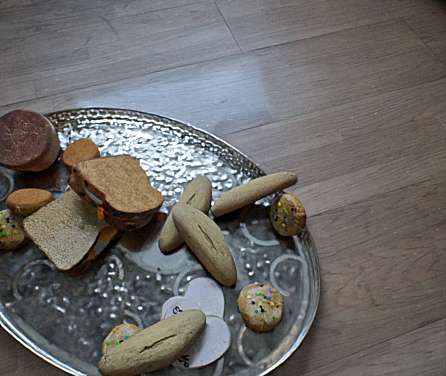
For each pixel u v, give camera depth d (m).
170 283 0.496
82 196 0.491
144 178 0.545
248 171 0.590
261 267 0.509
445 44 0.756
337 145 0.620
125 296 0.487
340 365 0.447
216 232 0.490
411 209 0.558
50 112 0.654
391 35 0.770
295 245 0.526
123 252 0.519
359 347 0.458
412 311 0.481
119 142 0.619
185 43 0.752
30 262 0.510
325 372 0.443
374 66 0.721
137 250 0.520
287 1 0.829
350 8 0.817
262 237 0.532
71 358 0.448
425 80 0.702
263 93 0.681
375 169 0.596
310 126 0.641
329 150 0.615
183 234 0.491
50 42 0.751
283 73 0.709
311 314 0.468
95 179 0.485
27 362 0.447
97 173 0.496
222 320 0.459
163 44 0.750
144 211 0.491
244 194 0.514
